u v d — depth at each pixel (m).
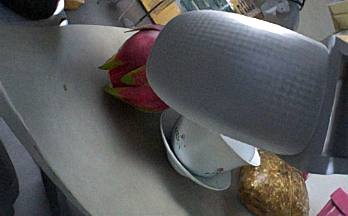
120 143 0.088
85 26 0.087
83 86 0.069
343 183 0.508
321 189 0.536
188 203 0.112
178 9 3.128
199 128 0.123
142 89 0.105
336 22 1.662
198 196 0.133
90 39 0.097
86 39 0.088
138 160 0.097
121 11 1.636
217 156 0.125
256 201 0.186
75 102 0.051
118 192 0.053
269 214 0.180
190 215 0.101
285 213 0.185
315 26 2.690
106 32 0.138
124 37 0.188
